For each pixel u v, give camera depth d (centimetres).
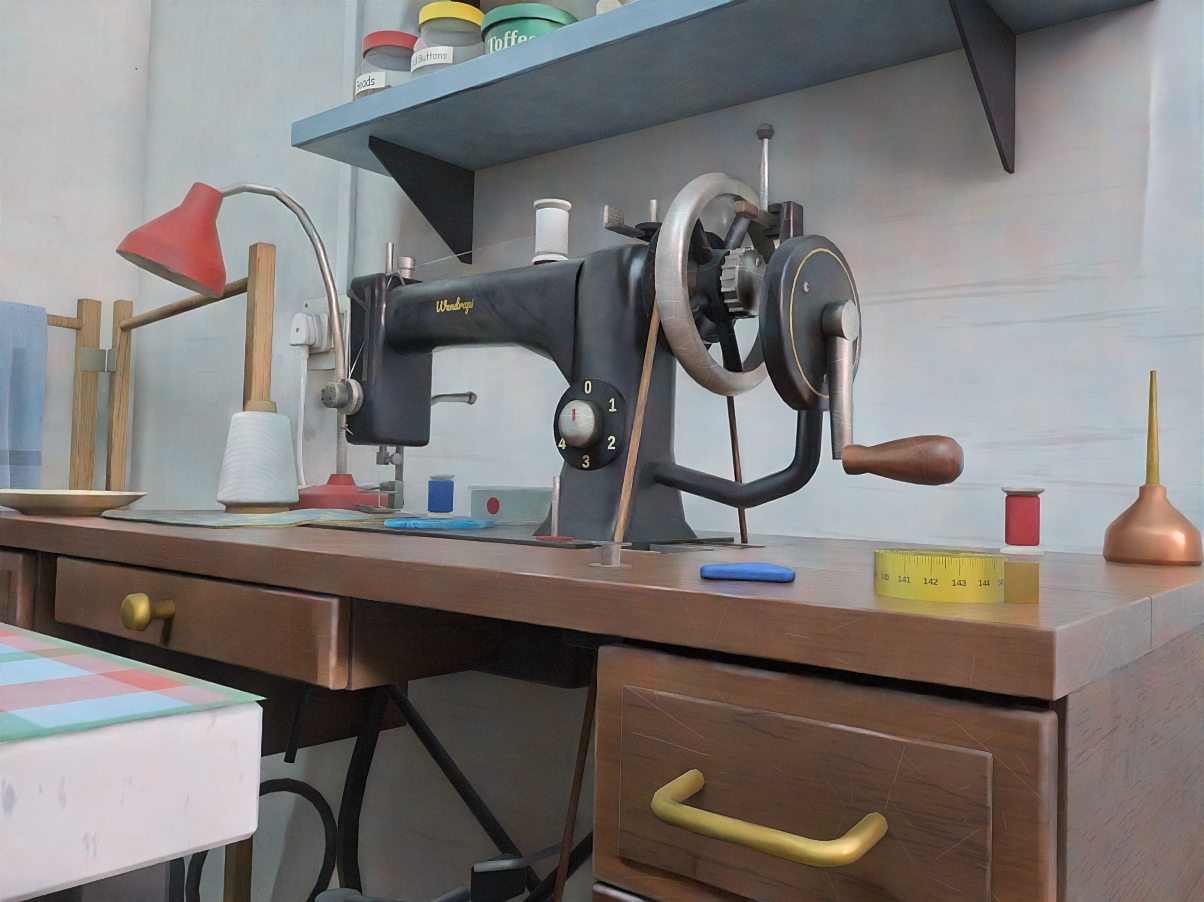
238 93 149.2
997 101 74.3
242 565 57.9
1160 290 70.9
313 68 137.3
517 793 107.4
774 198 90.9
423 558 50.0
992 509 77.5
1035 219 76.5
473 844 111.2
